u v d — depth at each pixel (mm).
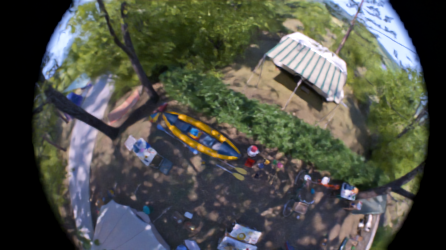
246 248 2081
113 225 1584
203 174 3868
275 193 3574
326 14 7936
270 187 3687
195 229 2820
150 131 4541
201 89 3709
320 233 2528
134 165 3760
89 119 2561
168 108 5133
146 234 2064
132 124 4663
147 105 5206
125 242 1349
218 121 4488
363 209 1967
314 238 2464
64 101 1160
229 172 3939
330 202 3161
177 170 3870
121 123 4658
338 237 2160
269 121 3475
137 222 2240
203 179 3779
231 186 3707
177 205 3258
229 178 3839
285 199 3448
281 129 3120
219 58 6158
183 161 4045
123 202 2901
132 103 4175
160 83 5973
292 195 3502
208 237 2766
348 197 2569
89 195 2433
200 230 2882
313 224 2811
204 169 3954
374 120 3118
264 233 2853
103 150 3840
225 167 4019
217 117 4594
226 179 3819
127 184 3324
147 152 3412
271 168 4018
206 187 3656
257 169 4002
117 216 1987
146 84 4269
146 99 5404
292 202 3373
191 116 4954
